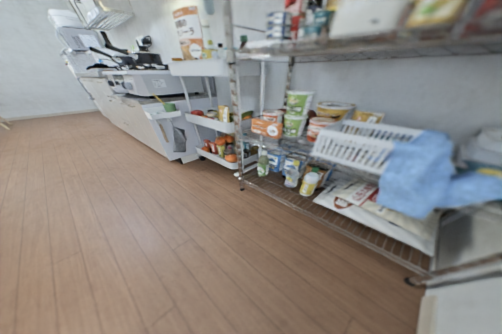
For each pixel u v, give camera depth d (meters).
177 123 1.134
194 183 1.115
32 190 1.062
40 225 0.815
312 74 0.724
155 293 0.559
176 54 1.263
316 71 0.707
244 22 0.787
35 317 0.506
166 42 1.258
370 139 0.402
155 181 1.140
